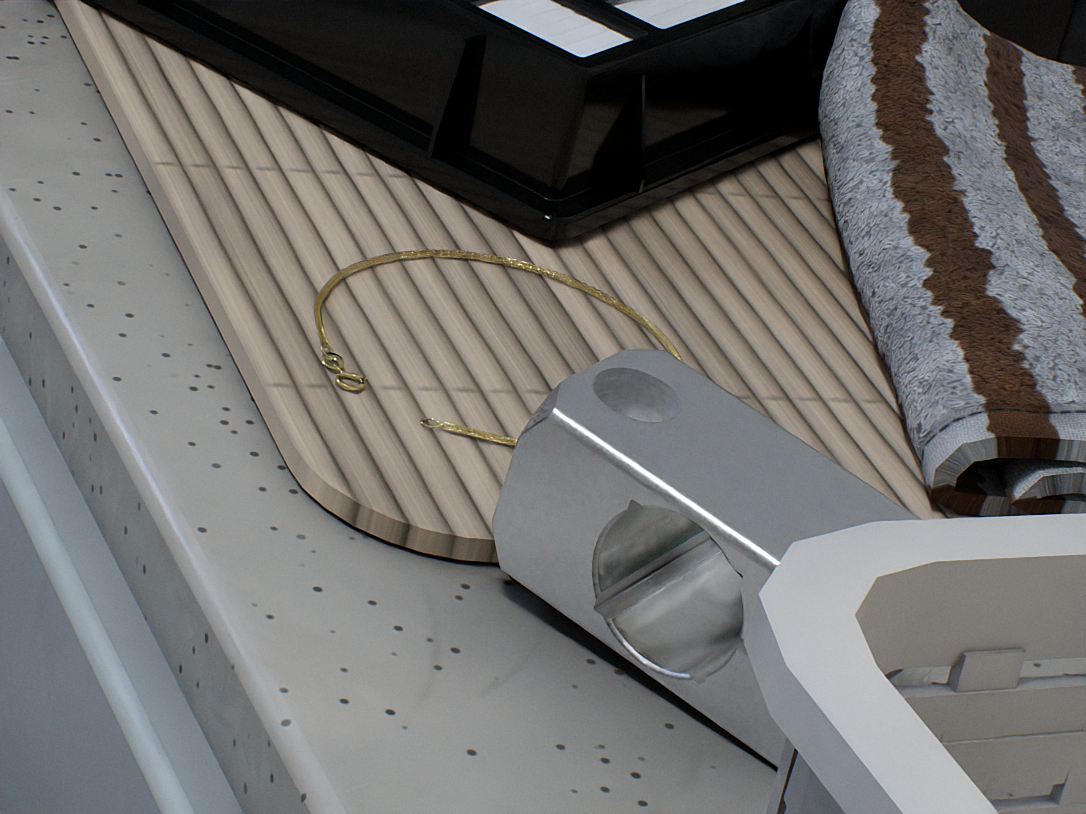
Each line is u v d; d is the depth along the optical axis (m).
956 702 0.406
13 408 0.531
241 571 0.469
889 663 0.399
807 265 0.594
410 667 0.457
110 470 0.500
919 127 0.599
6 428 0.525
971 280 0.555
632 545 0.471
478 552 0.484
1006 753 0.414
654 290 0.571
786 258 0.595
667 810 0.441
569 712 0.456
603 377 0.474
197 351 0.524
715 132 0.621
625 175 0.593
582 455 0.459
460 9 0.580
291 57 0.605
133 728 0.463
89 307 0.529
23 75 0.601
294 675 0.449
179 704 0.468
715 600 0.480
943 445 0.519
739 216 0.607
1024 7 0.708
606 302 0.562
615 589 0.470
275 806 0.438
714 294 0.575
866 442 0.538
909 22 0.626
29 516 0.506
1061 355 0.537
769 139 0.629
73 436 0.516
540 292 0.560
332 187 0.578
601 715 0.458
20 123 0.583
